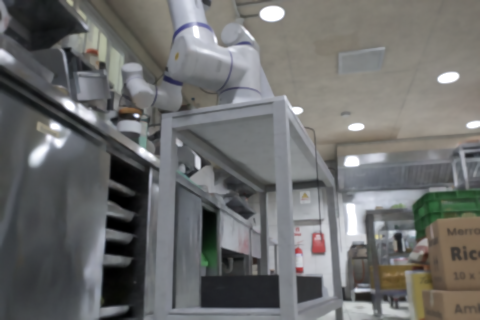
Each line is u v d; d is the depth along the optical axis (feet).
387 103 16.074
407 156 19.883
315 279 6.315
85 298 4.530
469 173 21.016
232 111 4.420
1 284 3.395
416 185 21.942
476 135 19.511
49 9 6.712
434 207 6.463
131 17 10.668
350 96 15.421
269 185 8.001
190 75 4.689
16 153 3.670
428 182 21.779
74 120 4.575
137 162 6.244
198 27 4.895
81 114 4.536
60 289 4.126
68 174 4.393
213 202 9.505
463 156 15.037
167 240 4.281
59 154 4.267
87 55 8.249
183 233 7.741
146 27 11.096
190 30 4.858
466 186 14.750
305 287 5.544
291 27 11.183
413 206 7.557
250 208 21.220
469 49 12.346
